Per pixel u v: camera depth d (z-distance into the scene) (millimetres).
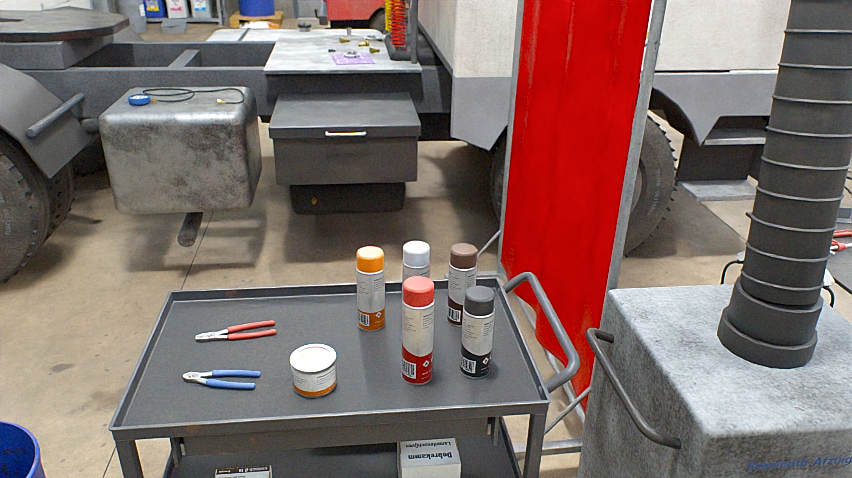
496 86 3119
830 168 1237
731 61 3195
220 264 3683
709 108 3290
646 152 3369
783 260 1307
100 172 4903
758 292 1355
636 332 1495
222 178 3226
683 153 3630
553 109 2503
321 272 3622
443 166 5145
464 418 1380
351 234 4048
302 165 3220
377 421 1306
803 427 1223
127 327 3122
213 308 1666
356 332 1583
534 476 1426
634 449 1524
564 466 2388
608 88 1985
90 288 3431
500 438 1750
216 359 1480
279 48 4096
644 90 1727
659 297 1618
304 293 1726
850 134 1227
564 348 1417
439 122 4017
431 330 1367
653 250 3926
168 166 3169
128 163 3141
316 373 1342
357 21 8186
